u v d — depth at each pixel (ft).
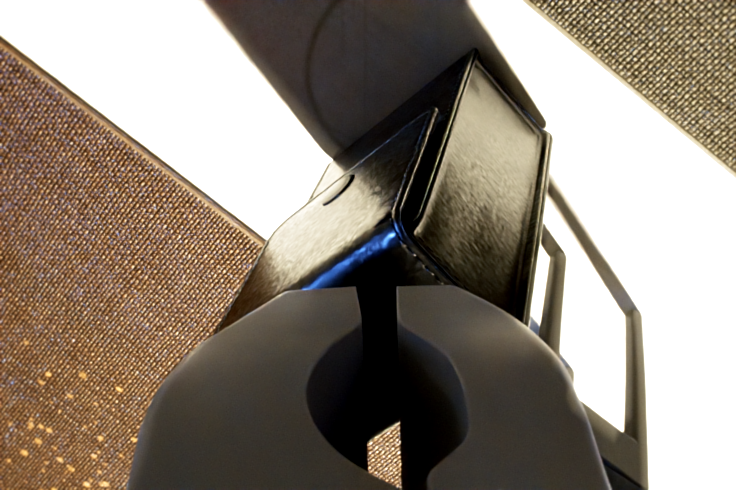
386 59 1.178
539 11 1.109
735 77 1.102
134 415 1.519
